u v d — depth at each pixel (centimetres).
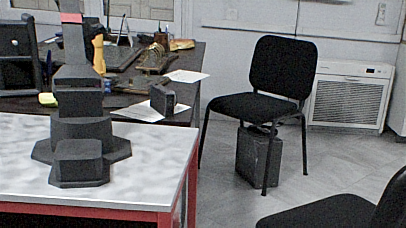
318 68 360.6
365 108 386.1
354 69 363.5
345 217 142.9
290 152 334.2
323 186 282.7
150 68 177.5
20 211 80.9
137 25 353.9
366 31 373.3
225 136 354.2
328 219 140.5
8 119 115.1
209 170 289.4
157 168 95.2
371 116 382.4
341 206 149.4
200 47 263.3
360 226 138.4
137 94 151.2
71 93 93.0
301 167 308.7
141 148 105.0
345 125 383.5
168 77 173.5
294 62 278.9
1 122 112.6
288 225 134.9
